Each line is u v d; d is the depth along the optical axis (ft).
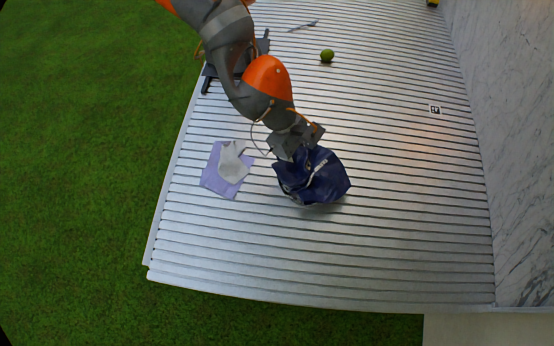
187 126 3.899
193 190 3.500
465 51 4.285
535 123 2.648
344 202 3.454
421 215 3.385
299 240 3.301
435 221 3.352
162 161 6.349
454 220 3.354
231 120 3.928
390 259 3.205
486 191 3.518
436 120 3.978
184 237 3.256
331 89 4.171
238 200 3.463
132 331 4.820
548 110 2.449
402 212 3.402
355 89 4.179
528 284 2.440
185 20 2.124
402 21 4.928
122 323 4.871
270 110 2.317
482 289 2.983
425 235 3.280
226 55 2.141
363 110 4.021
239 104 2.272
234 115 3.998
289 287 3.043
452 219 3.359
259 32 4.695
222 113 3.984
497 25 3.347
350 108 4.031
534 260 2.429
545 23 2.438
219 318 5.010
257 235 3.321
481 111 3.794
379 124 3.960
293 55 4.458
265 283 3.059
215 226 3.318
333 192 3.200
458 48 4.530
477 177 3.602
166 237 3.250
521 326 2.525
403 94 4.180
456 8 4.553
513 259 2.762
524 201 2.735
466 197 3.481
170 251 3.206
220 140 3.796
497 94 3.399
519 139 2.917
